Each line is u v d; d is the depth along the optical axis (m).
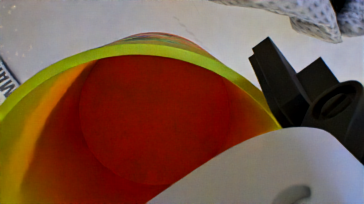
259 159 0.097
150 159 0.281
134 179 0.283
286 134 0.098
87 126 0.278
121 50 0.149
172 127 0.279
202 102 0.277
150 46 0.149
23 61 0.400
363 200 0.080
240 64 0.402
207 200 0.097
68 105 0.253
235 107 0.260
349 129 0.115
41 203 0.208
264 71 0.149
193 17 0.396
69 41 0.398
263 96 0.151
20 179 0.195
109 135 0.279
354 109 0.118
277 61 0.149
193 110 0.277
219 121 0.278
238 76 0.150
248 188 0.092
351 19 0.365
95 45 0.398
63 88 0.223
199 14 0.396
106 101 0.276
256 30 0.398
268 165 0.094
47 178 0.221
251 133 0.227
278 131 0.099
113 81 0.275
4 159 0.177
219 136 0.280
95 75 0.274
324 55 0.401
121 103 0.276
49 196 0.217
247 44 0.400
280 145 0.096
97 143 0.280
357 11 0.366
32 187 0.205
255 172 0.095
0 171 0.175
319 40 0.400
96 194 0.253
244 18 0.397
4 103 0.151
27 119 0.187
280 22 0.398
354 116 0.117
